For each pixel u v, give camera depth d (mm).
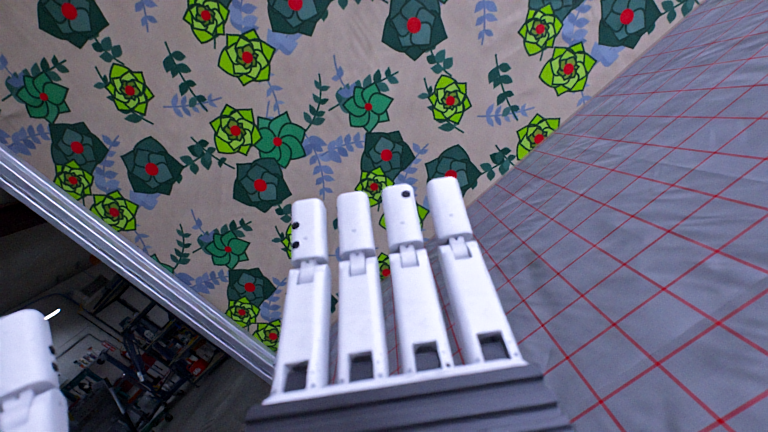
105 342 7947
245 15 553
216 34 560
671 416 206
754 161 289
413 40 573
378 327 113
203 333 687
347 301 121
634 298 278
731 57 412
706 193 301
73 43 557
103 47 560
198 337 4950
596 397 245
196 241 668
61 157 611
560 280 352
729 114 348
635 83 538
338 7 554
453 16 564
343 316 117
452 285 121
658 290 269
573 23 573
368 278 127
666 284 268
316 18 558
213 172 629
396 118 610
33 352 104
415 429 76
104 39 557
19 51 558
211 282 697
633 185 375
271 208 653
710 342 219
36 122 592
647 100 478
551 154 571
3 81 571
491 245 500
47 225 5522
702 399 202
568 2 563
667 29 581
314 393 90
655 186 350
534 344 317
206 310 699
